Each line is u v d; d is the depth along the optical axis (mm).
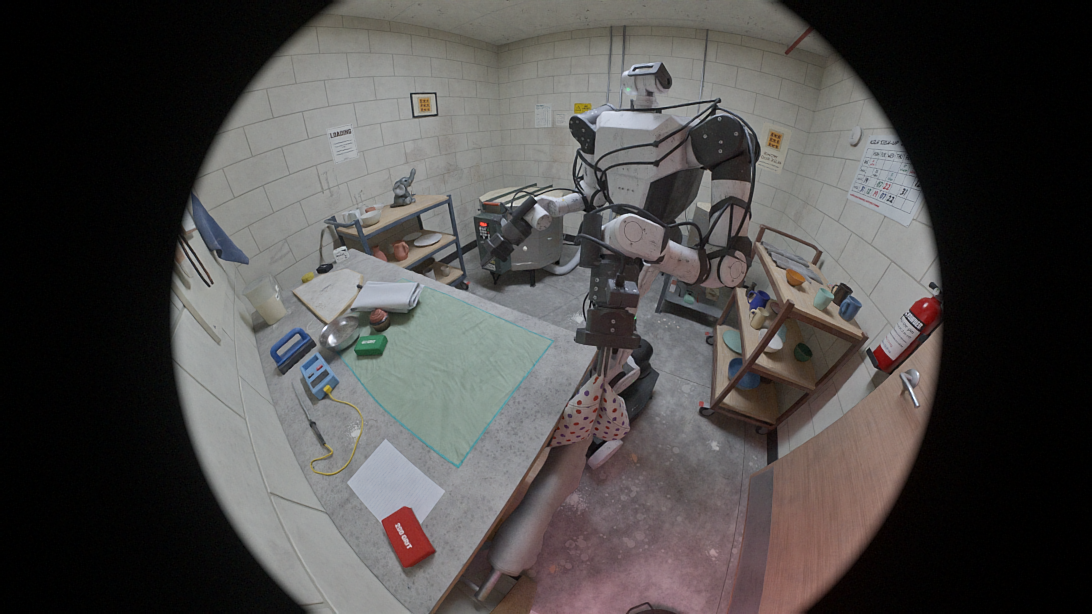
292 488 238
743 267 434
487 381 535
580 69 1782
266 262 1010
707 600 571
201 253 349
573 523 918
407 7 824
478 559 414
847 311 630
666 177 499
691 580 658
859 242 712
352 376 515
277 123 737
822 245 1058
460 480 368
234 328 431
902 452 256
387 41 1012
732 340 1528
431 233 2032
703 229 1589
